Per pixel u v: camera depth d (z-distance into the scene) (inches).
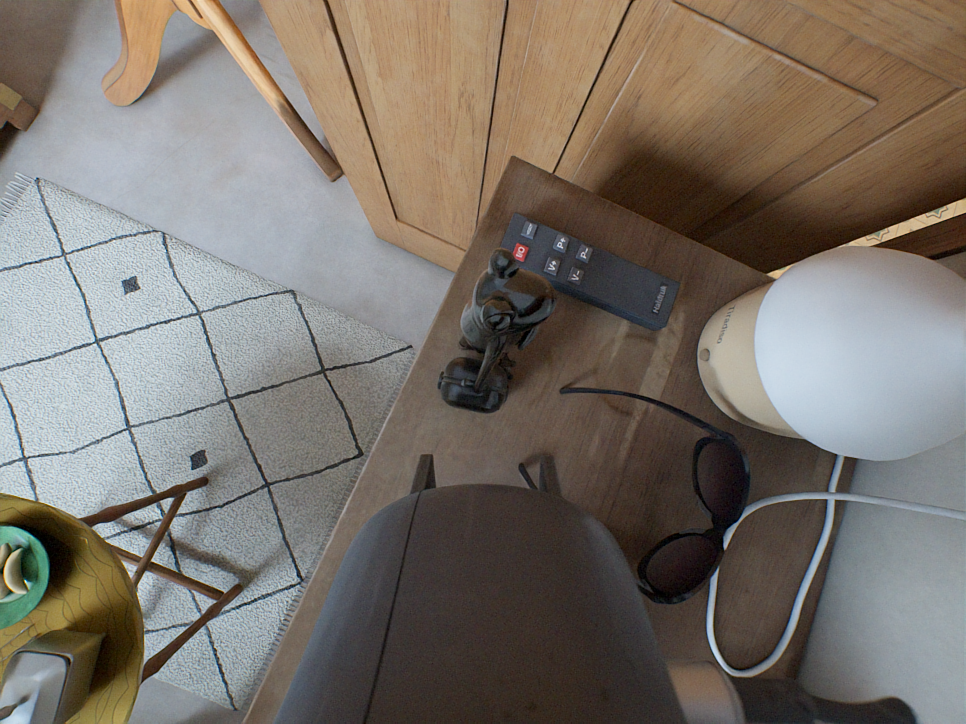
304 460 41.15
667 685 2.36
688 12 11.29
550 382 12.01
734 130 14.09
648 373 12.32
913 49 9.91
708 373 11.67
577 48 13.60
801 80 11.69
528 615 2.33
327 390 42.19
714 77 12.66
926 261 8.34
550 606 2.40
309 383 42.14
